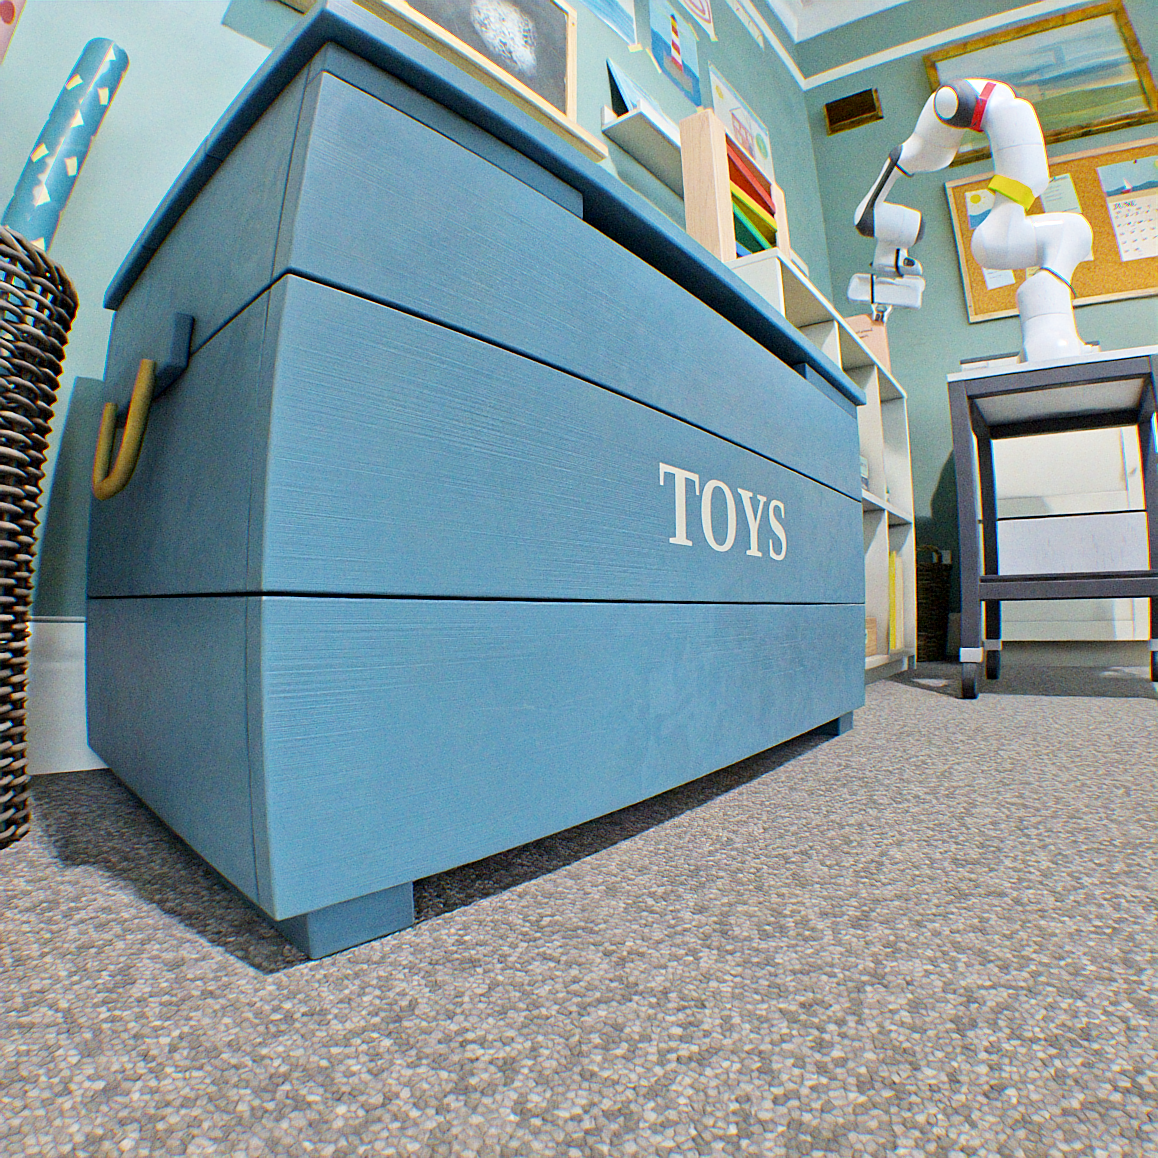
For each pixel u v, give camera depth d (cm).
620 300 44.3
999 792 50.0
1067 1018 19.1
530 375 37.1
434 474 31.7
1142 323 167.4
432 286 31.7
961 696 109.0
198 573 30.2
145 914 28.4
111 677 44.0
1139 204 163.6
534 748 36.4
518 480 36.2
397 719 29.6
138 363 37.8
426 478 31.4
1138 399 106.3
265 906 24.8
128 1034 18.7
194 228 37.0
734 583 55.4
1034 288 108.7
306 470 26.5
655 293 47.8
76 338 55.3
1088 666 147.1
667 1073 19.4
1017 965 23.6
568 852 42.2
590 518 40.8
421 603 30.9
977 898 30.9
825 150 239.8
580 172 39.6
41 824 38.3
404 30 77.9
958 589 208.0
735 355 57.8
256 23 67.3
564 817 38.1
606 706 41.5
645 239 47.9
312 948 26.3
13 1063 15.5
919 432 218.1
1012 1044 18.4
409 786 29.9
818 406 74.5
